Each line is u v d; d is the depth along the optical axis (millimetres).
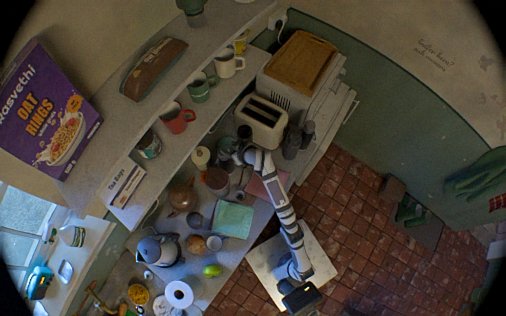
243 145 803
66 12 315
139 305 1133
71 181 452
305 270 898
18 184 392
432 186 1786
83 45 416
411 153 1691
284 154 1265
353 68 1443
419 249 1952
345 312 1735
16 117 256
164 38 526
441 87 1057
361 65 1377
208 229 1159
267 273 1241
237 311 1793
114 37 490
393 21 965
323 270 1244
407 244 1979
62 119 376
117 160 474
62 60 383
